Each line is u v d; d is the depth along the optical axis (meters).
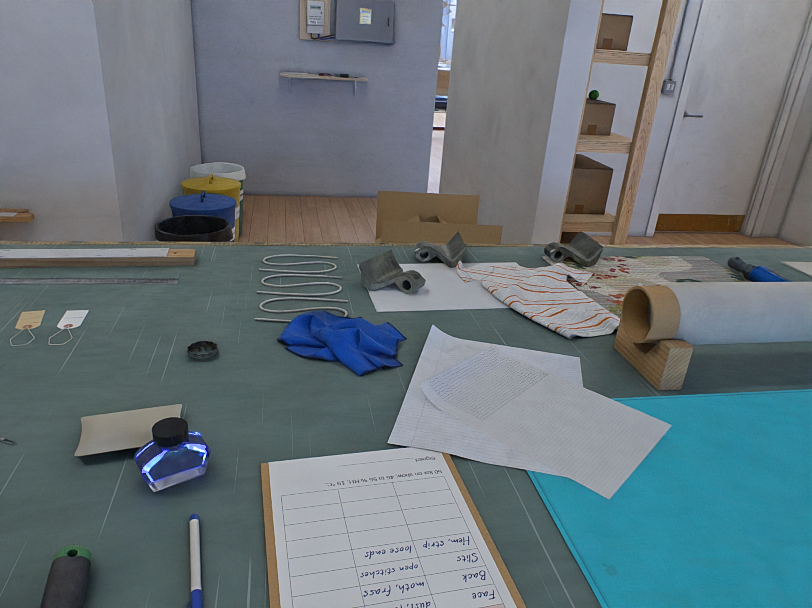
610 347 1.055
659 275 1.404
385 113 5.200
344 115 5.146
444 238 2.281
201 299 1.122
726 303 0.926
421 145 5.371
